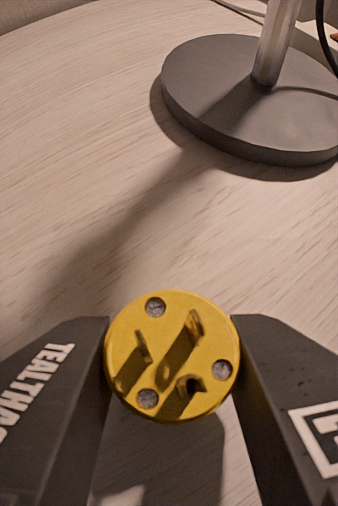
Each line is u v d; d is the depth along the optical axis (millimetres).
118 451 108
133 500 99
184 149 173
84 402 63
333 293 140
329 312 136
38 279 138
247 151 163
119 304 135
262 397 61
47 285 137
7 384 59
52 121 182
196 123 166
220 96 173
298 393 58
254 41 210
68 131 178
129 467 105
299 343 79
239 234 152
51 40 233
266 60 165
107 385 89
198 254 146
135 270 142
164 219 153
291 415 51
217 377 77
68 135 176
